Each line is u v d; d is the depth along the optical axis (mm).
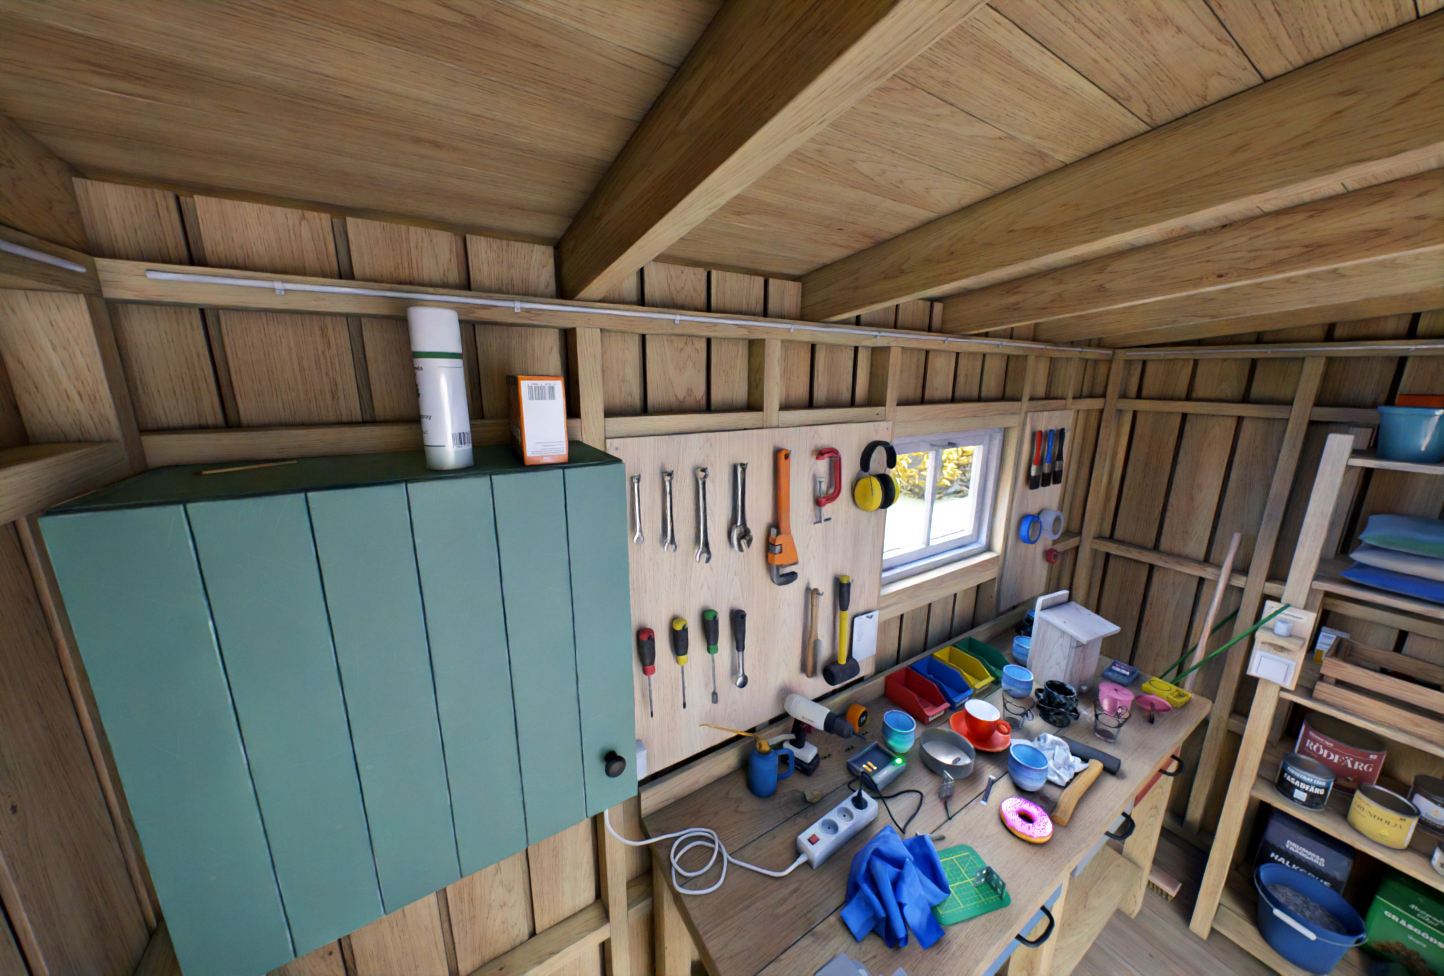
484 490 604
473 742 656
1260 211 926
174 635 477
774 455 1161
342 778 579
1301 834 1673
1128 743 1392
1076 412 2164
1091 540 2244
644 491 993
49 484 457
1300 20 455
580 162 641
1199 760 2000
